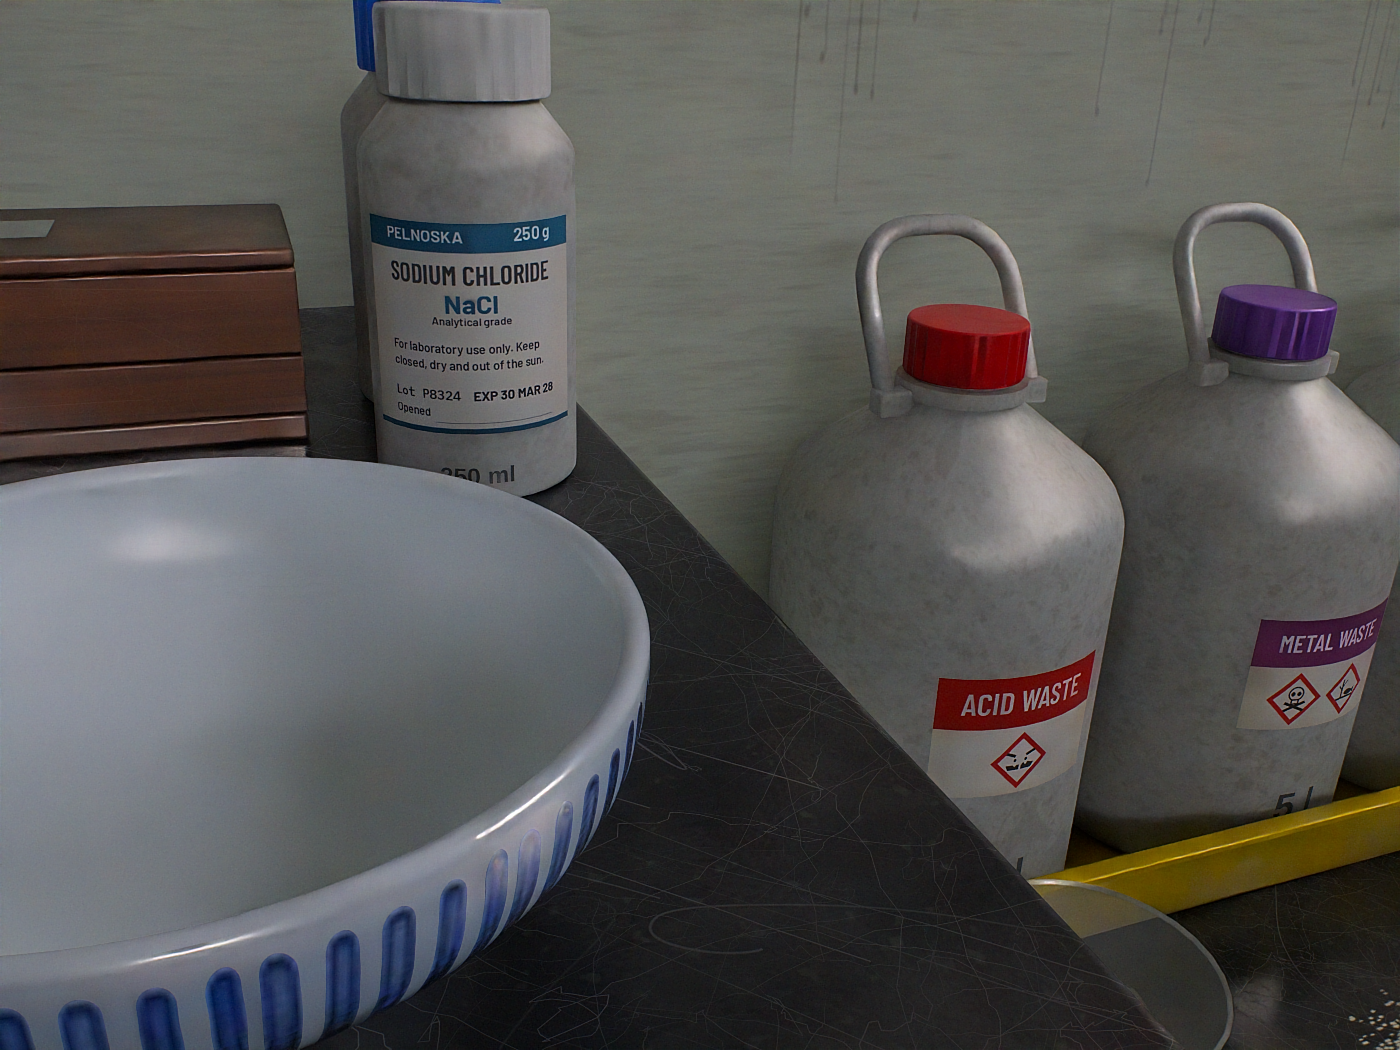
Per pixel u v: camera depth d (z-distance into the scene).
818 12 0.648
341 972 0.150
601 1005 0.208
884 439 0.594
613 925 0.225
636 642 0.204
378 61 0.361
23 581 0.256
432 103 0.357
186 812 0.229
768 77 0.652
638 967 0.216
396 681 0.257
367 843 0.222
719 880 0.237
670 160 0.650
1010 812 0.614
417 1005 0.206
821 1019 0.206
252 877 0.213
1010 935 0.226
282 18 0.561
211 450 0.430
